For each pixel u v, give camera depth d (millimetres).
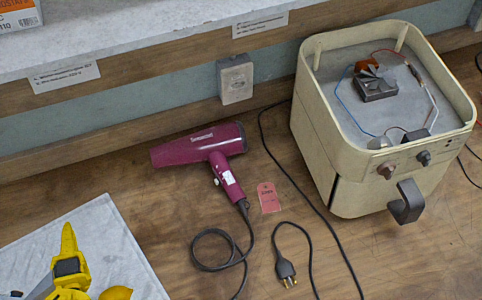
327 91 1042
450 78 1008
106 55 700
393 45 1125
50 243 1069
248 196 1145
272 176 1177
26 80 953
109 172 1176
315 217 1117
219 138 1149
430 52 1054
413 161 956
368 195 1018
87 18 723
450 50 1429
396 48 1106
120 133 1170
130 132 1180
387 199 1064
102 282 1022
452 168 1199
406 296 1017
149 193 1145
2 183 1149
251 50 1122
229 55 1107
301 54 1034
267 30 1092
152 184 1159
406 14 1260
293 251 1069
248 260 1056
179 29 714
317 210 1122
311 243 1074
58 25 713
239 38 1079
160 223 1102
